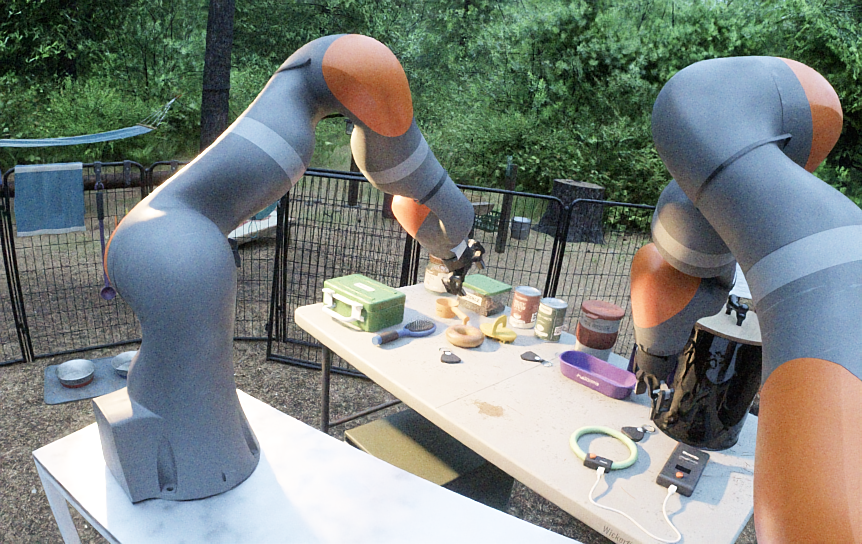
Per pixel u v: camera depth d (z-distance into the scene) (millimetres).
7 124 6018
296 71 782
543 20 7437
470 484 1352
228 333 706
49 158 5914
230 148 694
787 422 342
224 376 741
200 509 704
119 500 685
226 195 720
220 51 5526
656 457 953
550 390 1179
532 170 7277
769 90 438
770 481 335
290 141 722
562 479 875
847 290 351
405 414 1551
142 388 682
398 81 780
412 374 1187
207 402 722
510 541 726
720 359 925
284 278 2505
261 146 700
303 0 21472
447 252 1164
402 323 1455
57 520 786
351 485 811
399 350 1295
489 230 5845
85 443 788
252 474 800
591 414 1092
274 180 724
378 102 777
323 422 1576
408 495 805
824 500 287
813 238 379
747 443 1011
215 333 675
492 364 1276
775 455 340
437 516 765
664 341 841
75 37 7569
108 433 670
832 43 5959
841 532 271
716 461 946
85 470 727
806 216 387
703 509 808
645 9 7452
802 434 324
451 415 1042
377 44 755
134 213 664
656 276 780
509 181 4817
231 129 714
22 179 1924
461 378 1194
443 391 1130
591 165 7117
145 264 606
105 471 736
